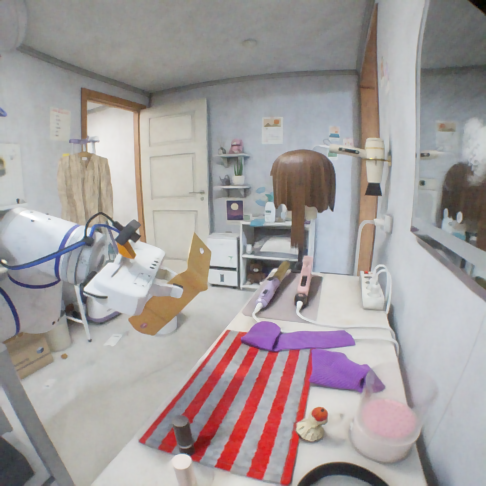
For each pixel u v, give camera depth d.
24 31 0.382
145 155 2.935
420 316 0.553
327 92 2.306
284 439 0.345
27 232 0.356
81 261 0.375
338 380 0.452
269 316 0.730
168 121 2.731
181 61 2.050
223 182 2.796
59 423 1.073
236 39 1.687
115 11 1.265
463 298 0.355
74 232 0.384
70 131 2.036
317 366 0.510
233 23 1.466
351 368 0.456
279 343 0.586
